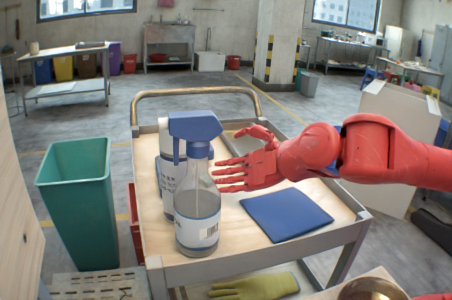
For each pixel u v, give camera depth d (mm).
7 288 127
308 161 450
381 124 406
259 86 4489
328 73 6314
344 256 631
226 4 5233
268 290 760
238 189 598
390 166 401
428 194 2045
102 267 1300
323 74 6124
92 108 3309
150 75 4853
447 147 1844
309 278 827
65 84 3385
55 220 1070
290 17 3903
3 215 147
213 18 5293
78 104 3420
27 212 194
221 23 5394
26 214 191
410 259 1501
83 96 3716
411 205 2011
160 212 589
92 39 4672
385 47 6318
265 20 4030
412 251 1562
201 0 5039
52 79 4526
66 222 1095
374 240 1665
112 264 1311
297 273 846
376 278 469
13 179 174
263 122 1014
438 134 2028
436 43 5407
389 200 1861
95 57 4491
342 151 443
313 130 458
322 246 548
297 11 3889
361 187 1959
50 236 1445
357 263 1494
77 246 1180
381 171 385
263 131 563
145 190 650
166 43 5228
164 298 466
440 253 1526
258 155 572
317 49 6154
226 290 758
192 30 4768
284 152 496
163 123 392
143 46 5044
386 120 404
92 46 3086
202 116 398
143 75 4840
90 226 1149
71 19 4334
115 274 1067
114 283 794
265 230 560
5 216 150
